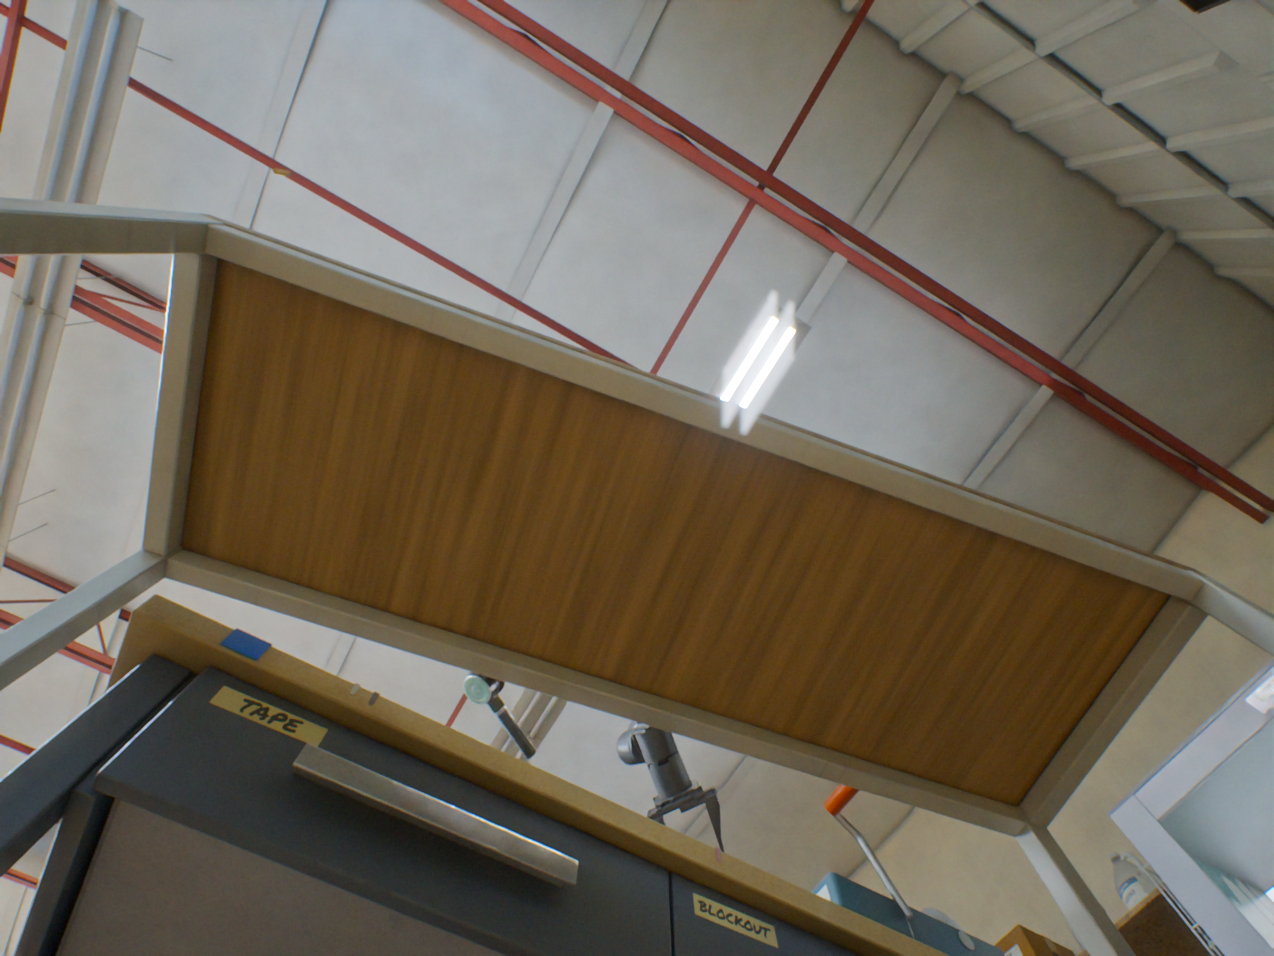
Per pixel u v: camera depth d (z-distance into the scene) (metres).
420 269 2.922
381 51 2.666
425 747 0.618
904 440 3.153
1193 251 2.894
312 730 0.584
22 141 2.800
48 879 0.498
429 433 0.569
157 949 0.544
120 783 0.469
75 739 0.493
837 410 3.108
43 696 3.771
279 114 2.730
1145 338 2.980
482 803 0.612
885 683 0.647
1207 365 3.011
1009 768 0.679
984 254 2.865
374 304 0.510
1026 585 0.607
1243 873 2.111
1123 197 2.785
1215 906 1.702
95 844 0.521
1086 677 0.640
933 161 2.755
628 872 0.631
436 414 0.563
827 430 3.136
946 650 0.633
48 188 2.479
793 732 0.669
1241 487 2.878
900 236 2.865
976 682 0.644
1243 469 3.132
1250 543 2.941
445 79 2.698
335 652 3.625
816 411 3.111
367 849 0.520
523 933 0.527
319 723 0.595
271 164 2.571
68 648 3.303
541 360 0.522
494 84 2.712
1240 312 2.959
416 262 2.912
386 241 2.885
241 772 0.520
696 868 0.663
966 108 2.716
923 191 2.792
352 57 2.671
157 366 3.135
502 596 0.622
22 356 2.739
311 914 0.527
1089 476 3.222
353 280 0.504
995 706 0.653
